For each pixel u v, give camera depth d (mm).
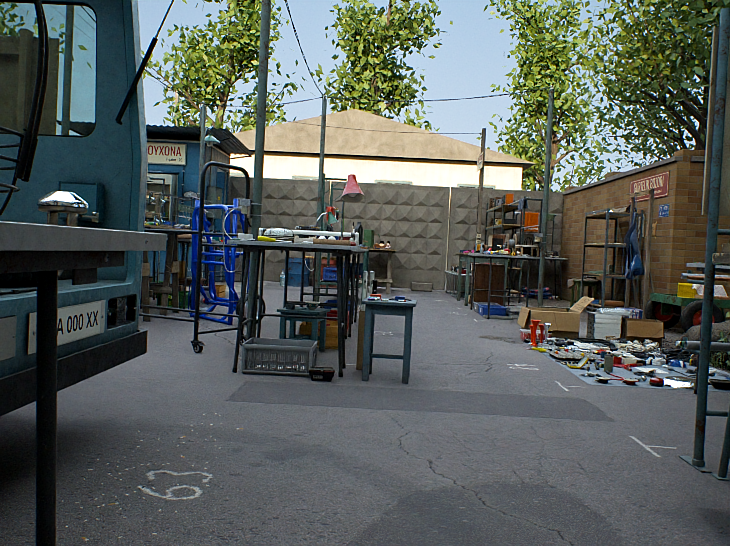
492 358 5057
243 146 12268
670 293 8218
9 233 528
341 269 4287
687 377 4324
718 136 2536
